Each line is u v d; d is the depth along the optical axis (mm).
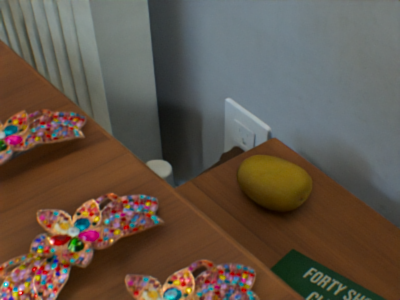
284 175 719
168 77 998
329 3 657
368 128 723
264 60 794
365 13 629
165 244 378
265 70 804
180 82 979
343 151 780
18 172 411
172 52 946
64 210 393
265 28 757
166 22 912
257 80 829
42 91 454
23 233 383
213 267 359
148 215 376
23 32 1002
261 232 733
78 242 360
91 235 362
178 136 1088
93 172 410
